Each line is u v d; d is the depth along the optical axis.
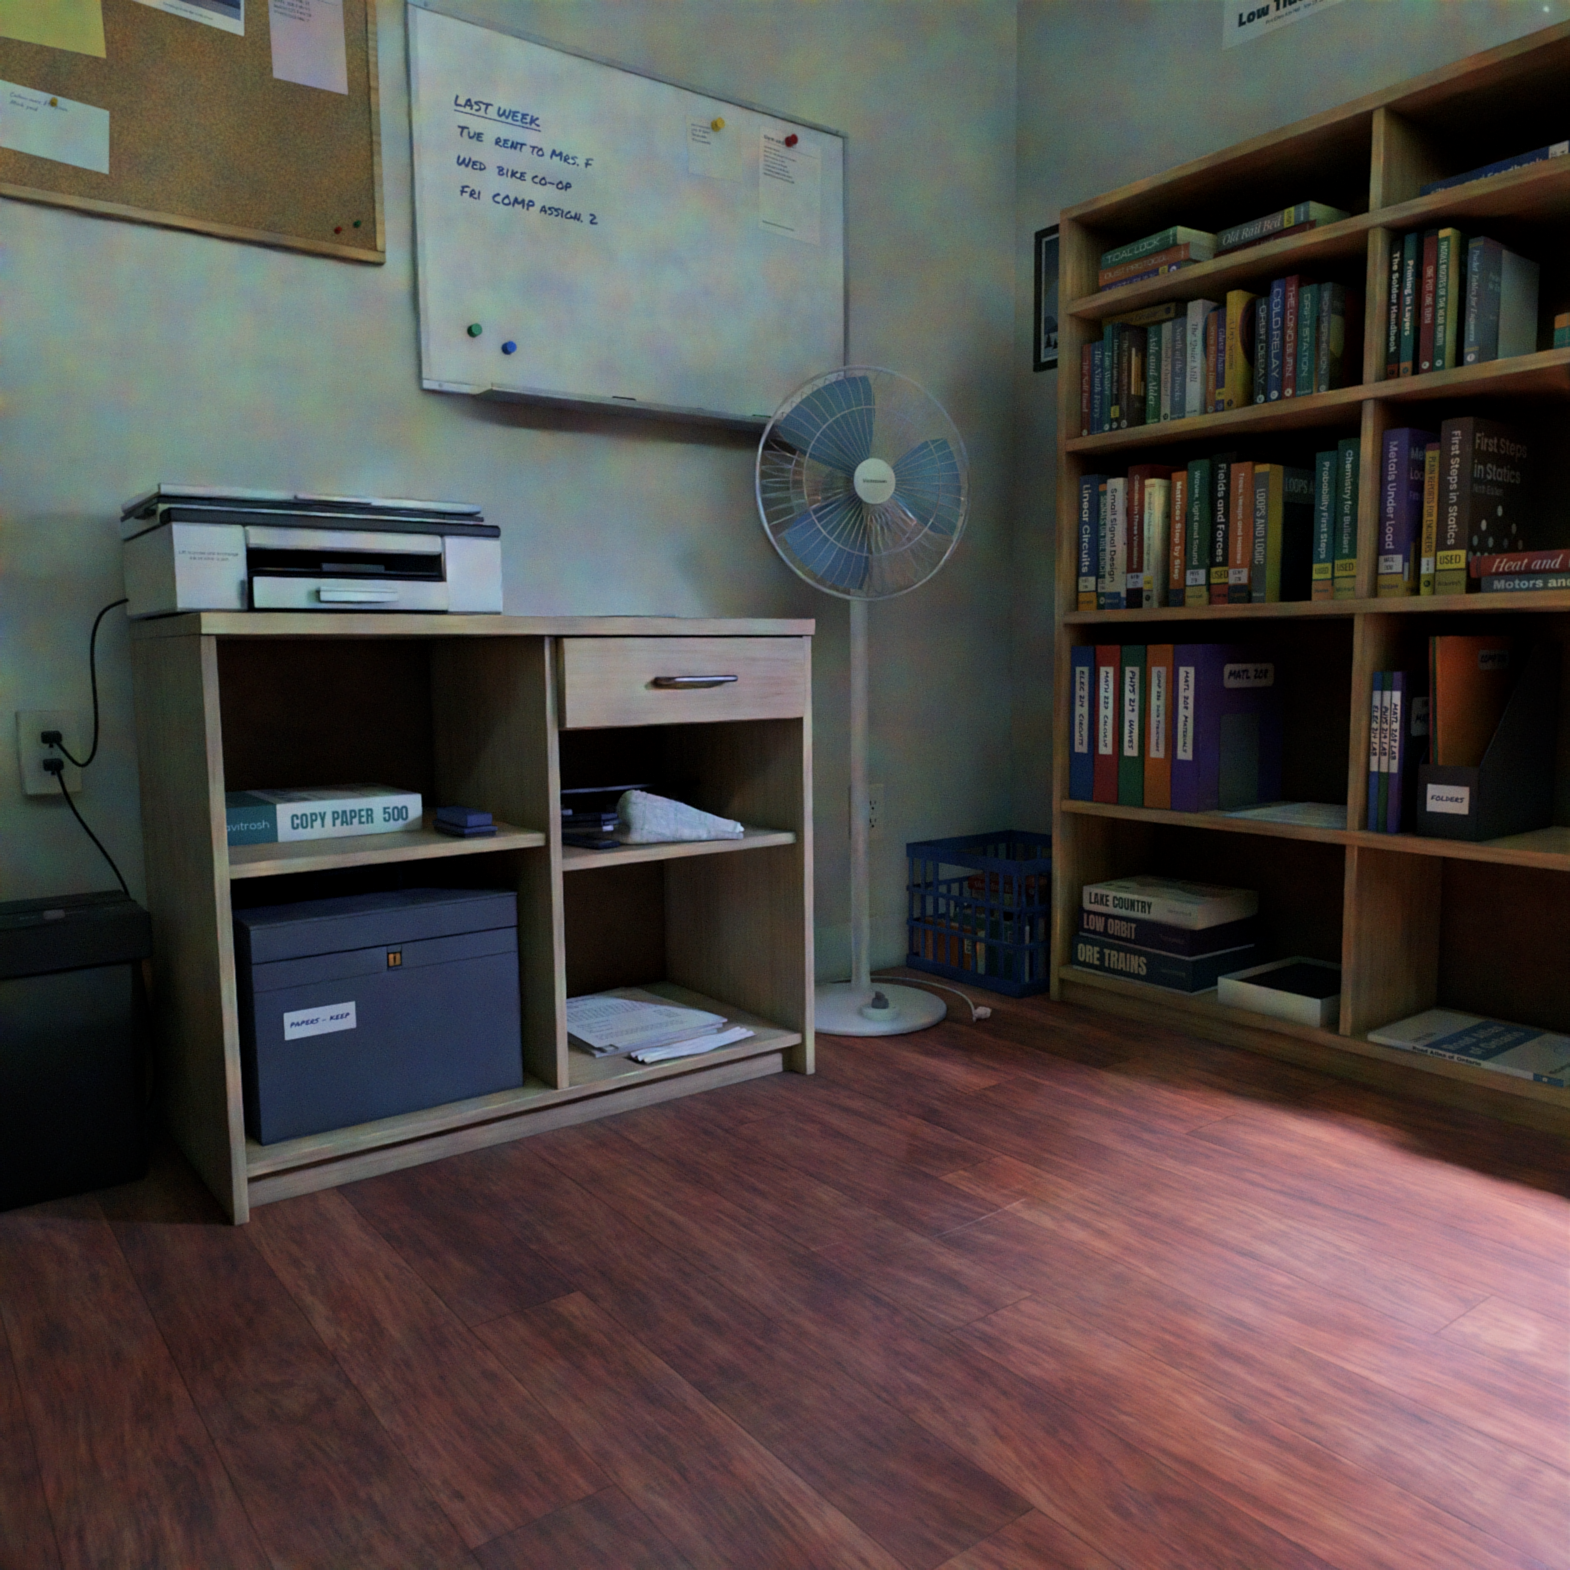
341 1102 1.640
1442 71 1.761
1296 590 2.123
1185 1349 1.227
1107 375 2.298
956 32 2.658
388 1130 1.636
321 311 1.930
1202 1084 1.977
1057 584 2.381
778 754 2.039
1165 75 2.472
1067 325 2.324
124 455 1.785
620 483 2.263
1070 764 2.416
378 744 2.014
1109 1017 2.346
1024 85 2.757
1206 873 2.503
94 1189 1.621
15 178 1.672
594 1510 1.005
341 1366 1.214
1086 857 2.475
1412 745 1.935
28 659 1.734
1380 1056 1.937
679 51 2.267
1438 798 1.865
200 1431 1.114
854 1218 1.520
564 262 2.150
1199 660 2.170
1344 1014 1.988
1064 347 2.327
